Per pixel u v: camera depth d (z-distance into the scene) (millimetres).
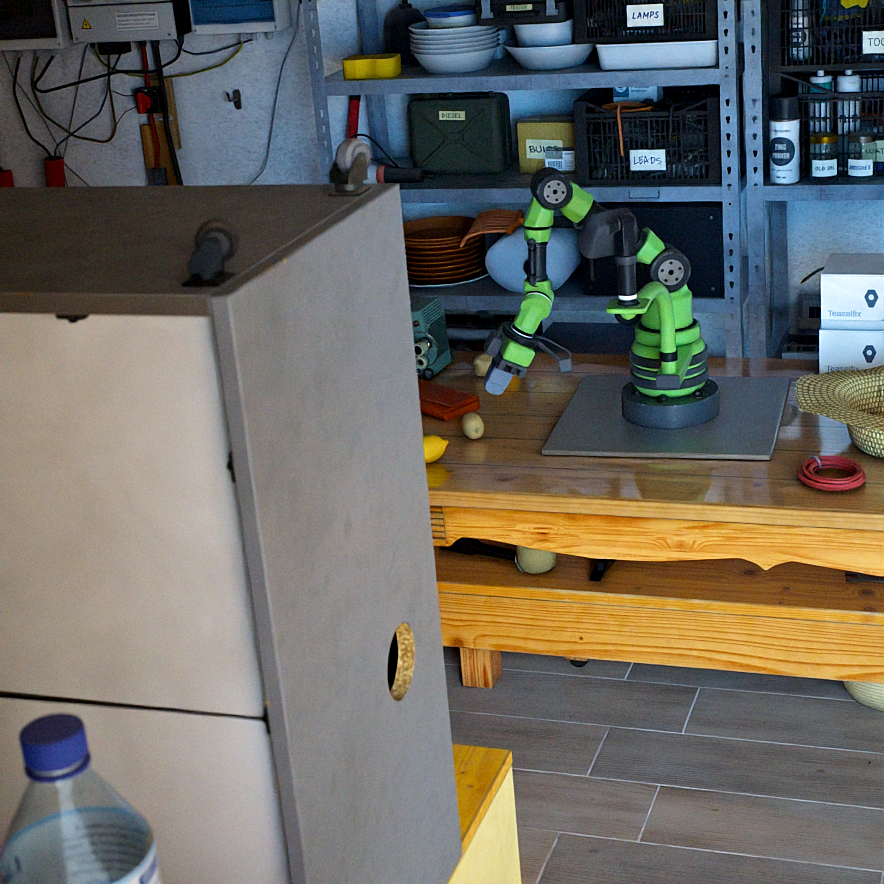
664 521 2769
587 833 3168
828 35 3928
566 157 3982
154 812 1546
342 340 1518
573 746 3462
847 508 2619
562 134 3965
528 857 3112
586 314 4384
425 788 1786
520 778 3366
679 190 3773
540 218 2866
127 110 4560
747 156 3692
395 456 1659
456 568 3338
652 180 3808
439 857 1840
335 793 1546
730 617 3117
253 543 1376
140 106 4472
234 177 4571
